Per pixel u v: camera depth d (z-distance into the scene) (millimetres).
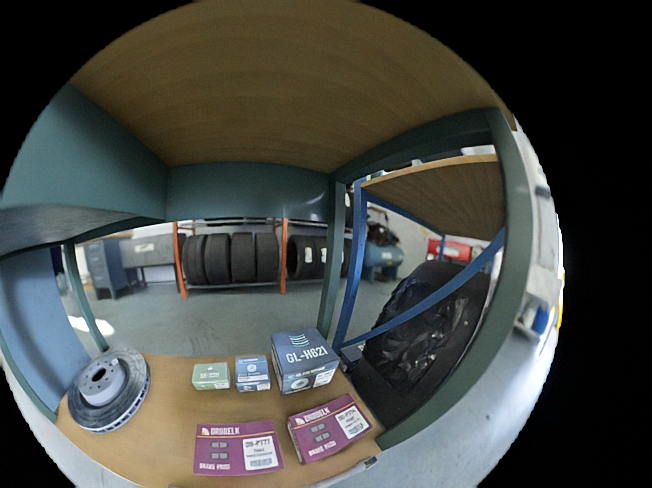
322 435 169
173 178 257
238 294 1565
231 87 74
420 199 290
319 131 167
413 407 177
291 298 1494
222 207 317
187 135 151
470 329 125
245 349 765
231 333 902
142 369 284
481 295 126
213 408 260
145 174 164
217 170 282
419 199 293
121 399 160
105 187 85
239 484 89
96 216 126
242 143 212
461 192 132
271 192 332
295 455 158
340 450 154
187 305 1234
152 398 228
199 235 1372
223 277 1413
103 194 85
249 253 1373
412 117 64
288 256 2011
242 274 1437
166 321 932
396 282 2092
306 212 369
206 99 85
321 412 221
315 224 1558
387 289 1744
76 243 187
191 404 255
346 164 263
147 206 197
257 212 341
